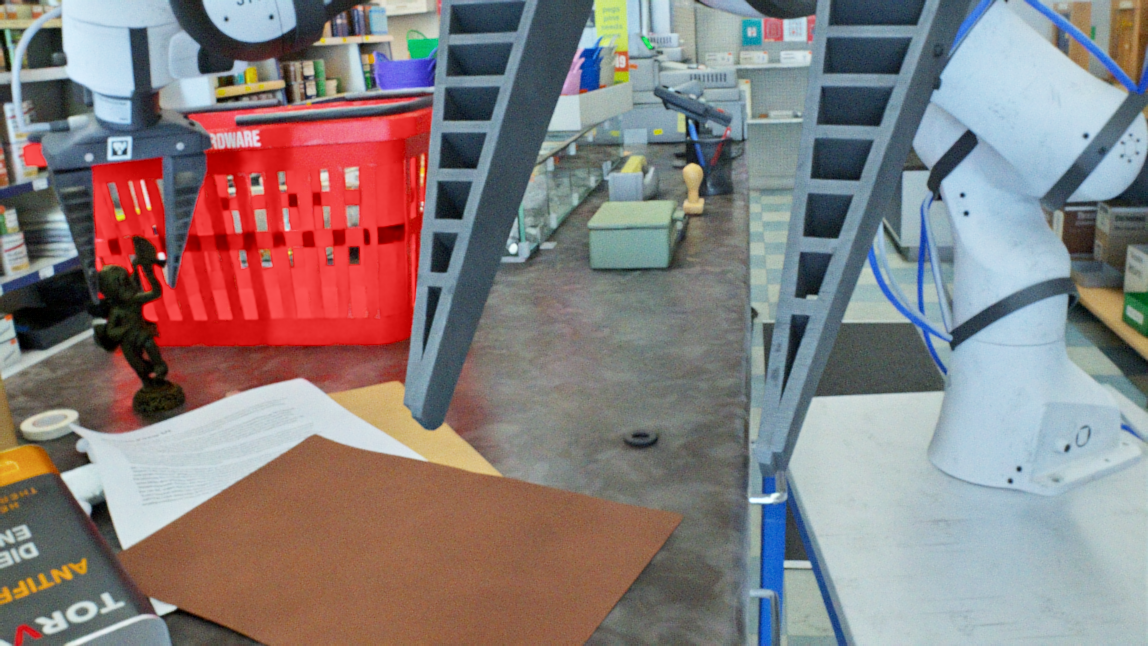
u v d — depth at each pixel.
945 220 4.536
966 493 0.890
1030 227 0.875
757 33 6.515
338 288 0.932
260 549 0.558
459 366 0.175
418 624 0.484
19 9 2.722
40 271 2.762
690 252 1.259
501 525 0.575
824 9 0.171
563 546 0.552
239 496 0.624
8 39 2.720
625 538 0.558
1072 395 0.887
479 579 0.523
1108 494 0.862
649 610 0.486
